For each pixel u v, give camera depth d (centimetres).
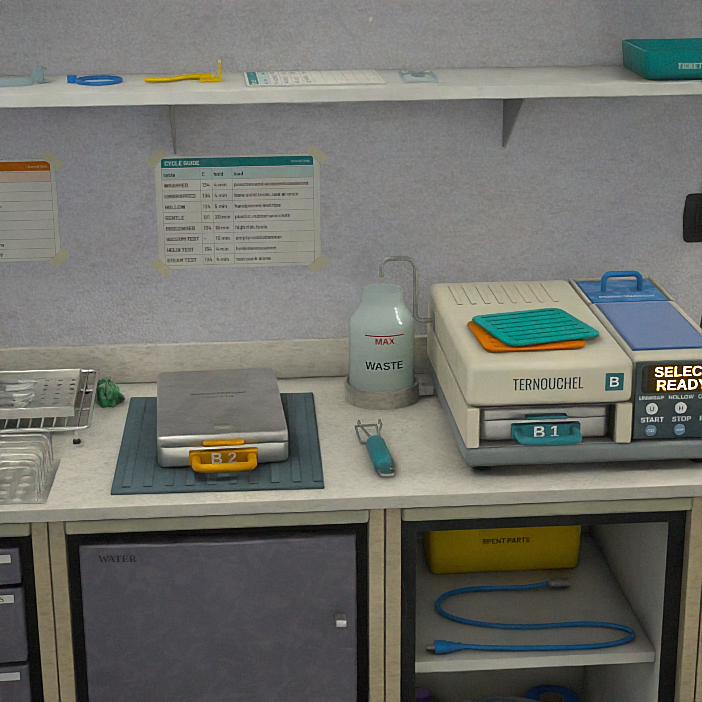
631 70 246.3
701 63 237.0
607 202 262.6
